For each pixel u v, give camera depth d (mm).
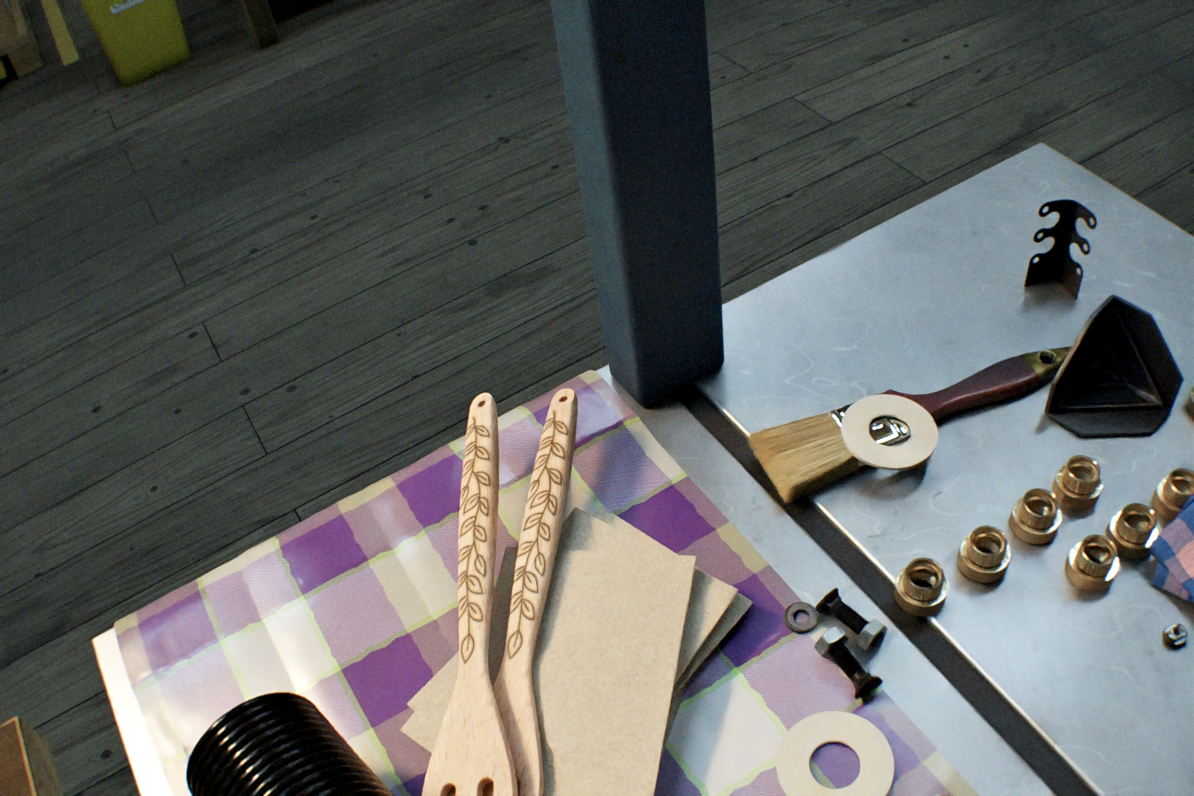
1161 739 493
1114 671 523
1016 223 776
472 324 2095
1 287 2430
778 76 2610
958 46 2640
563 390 650
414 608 605
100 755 1526
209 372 2099
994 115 2402
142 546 1806
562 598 573
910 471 630
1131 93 2424
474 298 2148
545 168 2438
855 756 512
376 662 582
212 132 2786
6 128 3048
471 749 511
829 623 568
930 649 553
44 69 3317
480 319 2102
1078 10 2737
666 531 621
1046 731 507
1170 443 619
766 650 559
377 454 1889
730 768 517
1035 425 642
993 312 714
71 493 1916
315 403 1998
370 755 542
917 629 562
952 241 769
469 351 2043
